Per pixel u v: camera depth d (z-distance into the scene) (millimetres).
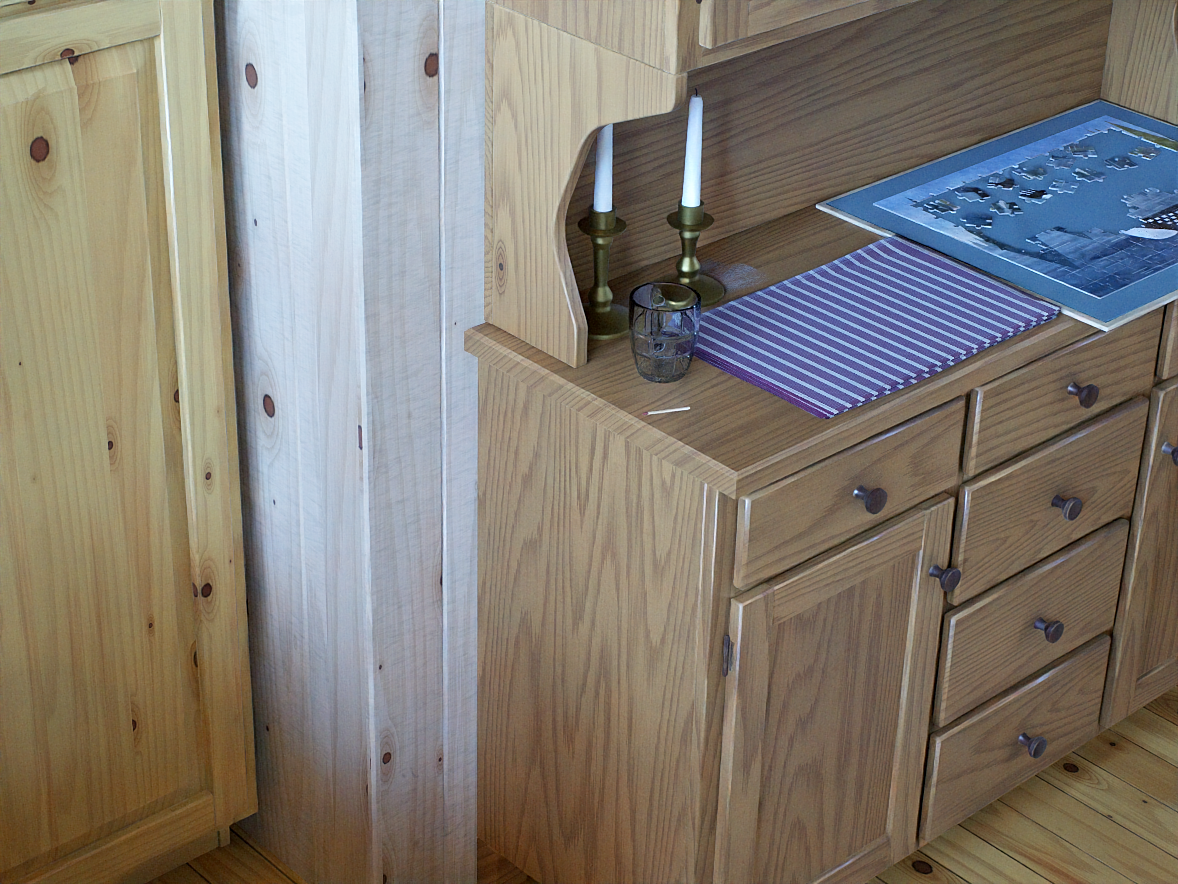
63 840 2968
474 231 2763
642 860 2919
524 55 2607
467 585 2996
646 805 2874
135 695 2957
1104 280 2944
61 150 2572
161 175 2694
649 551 2707
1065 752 3340
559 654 2912
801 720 2850
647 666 2781
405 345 2758
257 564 3064
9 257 2579
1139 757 3544
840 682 2877
